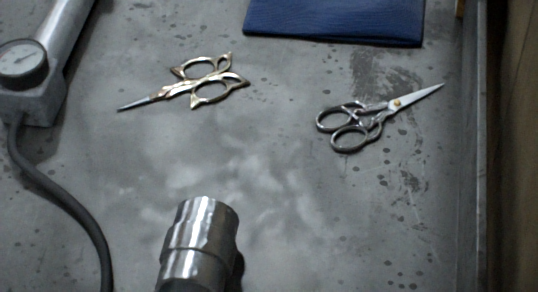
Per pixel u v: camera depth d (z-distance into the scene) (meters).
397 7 0.821
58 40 0.788
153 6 0.870
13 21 0.865
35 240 0.685
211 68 0.807
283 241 0.675
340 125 0.747
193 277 0.597
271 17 0.840
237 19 0.851
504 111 0.706
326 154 0.731
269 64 0.807
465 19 0.805
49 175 0.729
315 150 0.735
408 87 0.779
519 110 0.626
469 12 0.768
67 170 0.732
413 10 0.824
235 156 0.734
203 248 0.610
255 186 0.712
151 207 0.702
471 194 0.602
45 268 0.667
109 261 0.660
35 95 0.733
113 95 0.789
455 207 0.689
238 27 0.843
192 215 0.632
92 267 0.666
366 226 0.681
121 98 0.786
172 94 0.782
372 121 0.748
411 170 0.716
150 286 0.653
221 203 0.641
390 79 0.787
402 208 0.691
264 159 0.731
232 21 0.849
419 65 0.797
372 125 0.745
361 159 0.726
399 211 0.689
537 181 0.526
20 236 0.688
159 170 0.728
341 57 0.809
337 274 0.653
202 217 0.630
